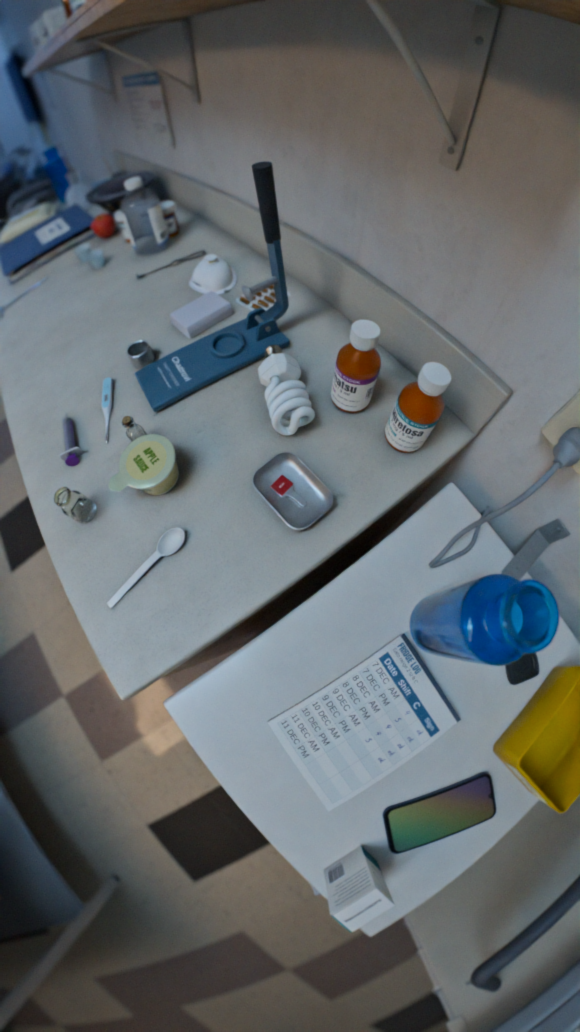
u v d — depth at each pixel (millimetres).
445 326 423
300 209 483
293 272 593
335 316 563
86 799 952
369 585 454
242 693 404
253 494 442
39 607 1230
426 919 335
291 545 418
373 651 422
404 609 441
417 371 501
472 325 384
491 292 330
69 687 1119
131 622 383
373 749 368
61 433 481
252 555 414
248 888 842
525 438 416
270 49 258
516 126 174
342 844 326
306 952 711
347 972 656
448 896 361
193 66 352
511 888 300
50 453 468
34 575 1279
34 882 626
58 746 1026
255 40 255
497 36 114
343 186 384
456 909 323
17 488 1428
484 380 401
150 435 420
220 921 772
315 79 267
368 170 335
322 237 494
